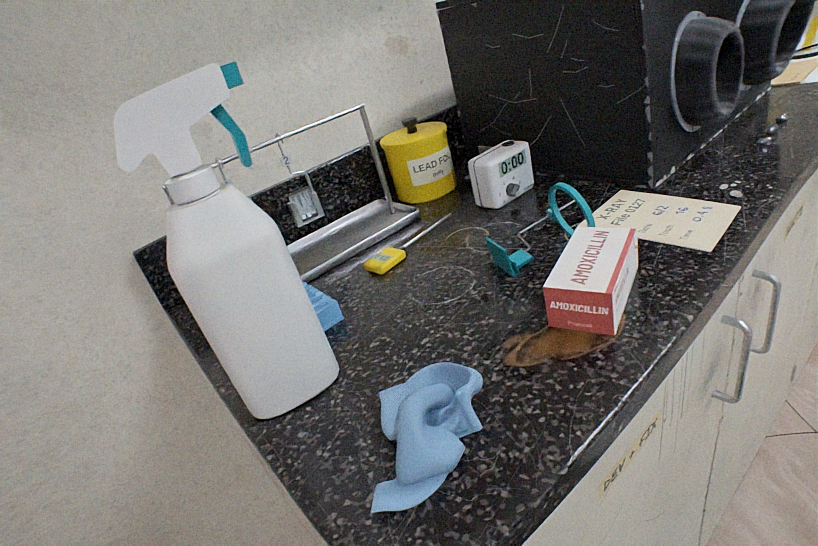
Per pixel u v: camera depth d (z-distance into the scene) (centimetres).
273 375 37.5
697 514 73.2
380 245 63.7
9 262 50.9
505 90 68.5
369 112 76.9
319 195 72.7
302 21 66.3
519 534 27.3
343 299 53.6
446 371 36.9
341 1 69.2
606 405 32.4
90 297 56.9
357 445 34.7
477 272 51.6
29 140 49.5
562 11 55.6
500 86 68.9
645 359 35.1
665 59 53.7
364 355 43.8
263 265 34.4
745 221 47.3
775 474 103.7
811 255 84.1
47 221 52.0
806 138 60.8
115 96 53.6
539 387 35.4
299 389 39.1
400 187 73.7
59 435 57.9
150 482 67.1
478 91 72.6
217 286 33.2
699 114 56.9
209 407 71.1
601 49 54.4
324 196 73.3
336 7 69.0
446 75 85.0
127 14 52.2
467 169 81.8
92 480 61.7
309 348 38.6
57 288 54.2
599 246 42.1
